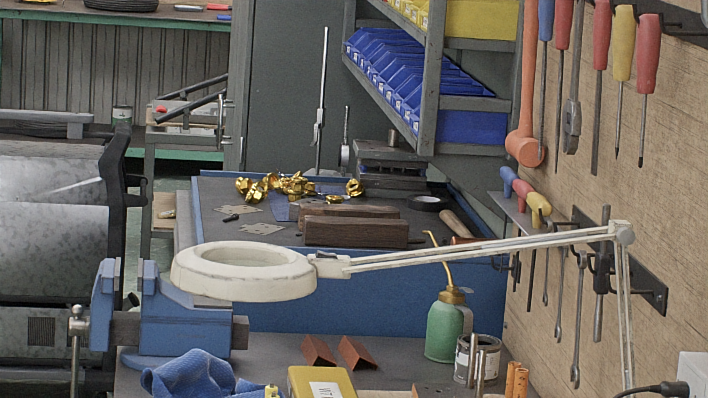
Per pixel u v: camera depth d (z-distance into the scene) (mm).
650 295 2228
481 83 3561
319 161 4316
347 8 4346
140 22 8316
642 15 2144
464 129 3135
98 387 5010
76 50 9062
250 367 2859
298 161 4501
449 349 2958
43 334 5031
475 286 3154
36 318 5009
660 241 2209
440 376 2889
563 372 2672
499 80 3382
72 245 4938
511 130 3097
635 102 2352
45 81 9096
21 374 4990
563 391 2667
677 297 2130
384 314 3145
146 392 2691
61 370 5021
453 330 2951
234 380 2680
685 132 2129
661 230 2207
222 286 1884
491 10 3097
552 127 2820
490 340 2891
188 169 8863
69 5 8498
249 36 4413
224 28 8373
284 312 3120
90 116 4995
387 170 3700
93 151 5048
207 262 1912
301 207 3272
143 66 9125
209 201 3487
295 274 1916
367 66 3886
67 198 4909
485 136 3143
